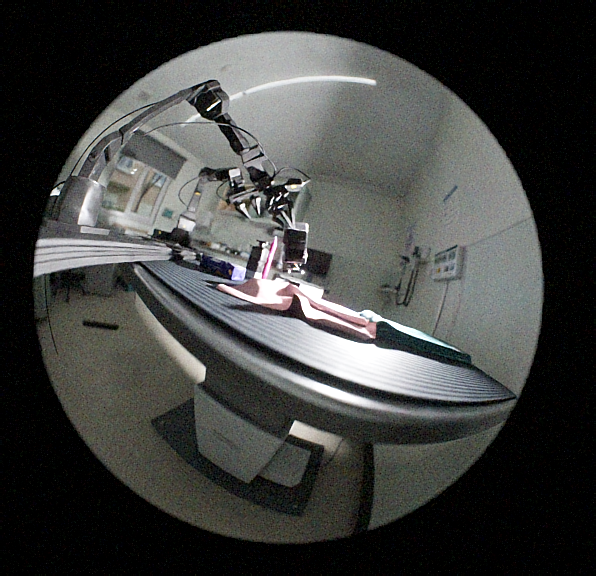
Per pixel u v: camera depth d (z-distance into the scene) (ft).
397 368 0.429
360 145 3.718
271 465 1.132
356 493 0.710
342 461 1.554
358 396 0.277
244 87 1.843
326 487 0.960
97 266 2.780
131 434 0.695
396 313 4.041
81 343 1.113
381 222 5.702
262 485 0.885
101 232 0.376
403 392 0.276
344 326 0.726
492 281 0.702
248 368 0.314
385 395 0.286
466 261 1.312
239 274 1.291
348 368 0.376
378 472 0.929
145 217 5.618
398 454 0.955
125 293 4.517
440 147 1.455
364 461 1.468
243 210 1.803
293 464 1.203
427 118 1.074
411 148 2.609
